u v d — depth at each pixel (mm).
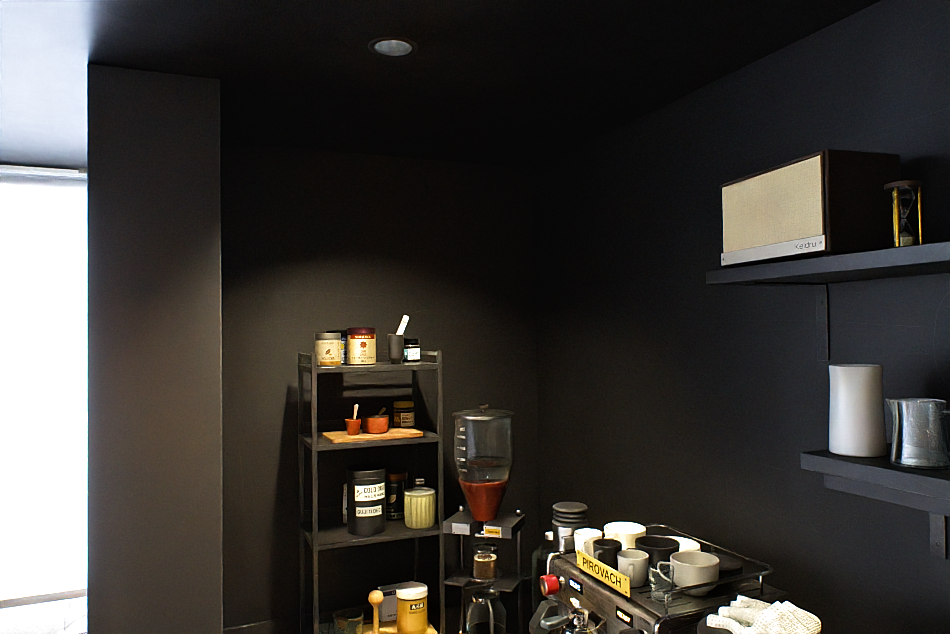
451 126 1909
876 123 1214
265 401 2045
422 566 2219
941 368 1111
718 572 1302
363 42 1350
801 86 1362
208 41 1335
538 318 2389
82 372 2343
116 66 1453
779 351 1415
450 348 2277
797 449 1374
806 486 1354
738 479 1522
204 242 1507
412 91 1628
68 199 2341
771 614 1082
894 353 1185
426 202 2258
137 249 1456
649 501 1816
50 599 2283
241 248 2031
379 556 2165
